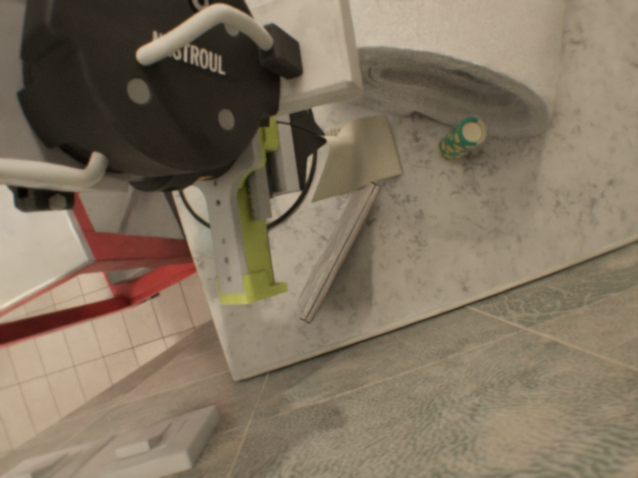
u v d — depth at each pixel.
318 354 0.431
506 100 0.401
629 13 0.445
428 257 0.436
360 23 0.337
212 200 0.234
